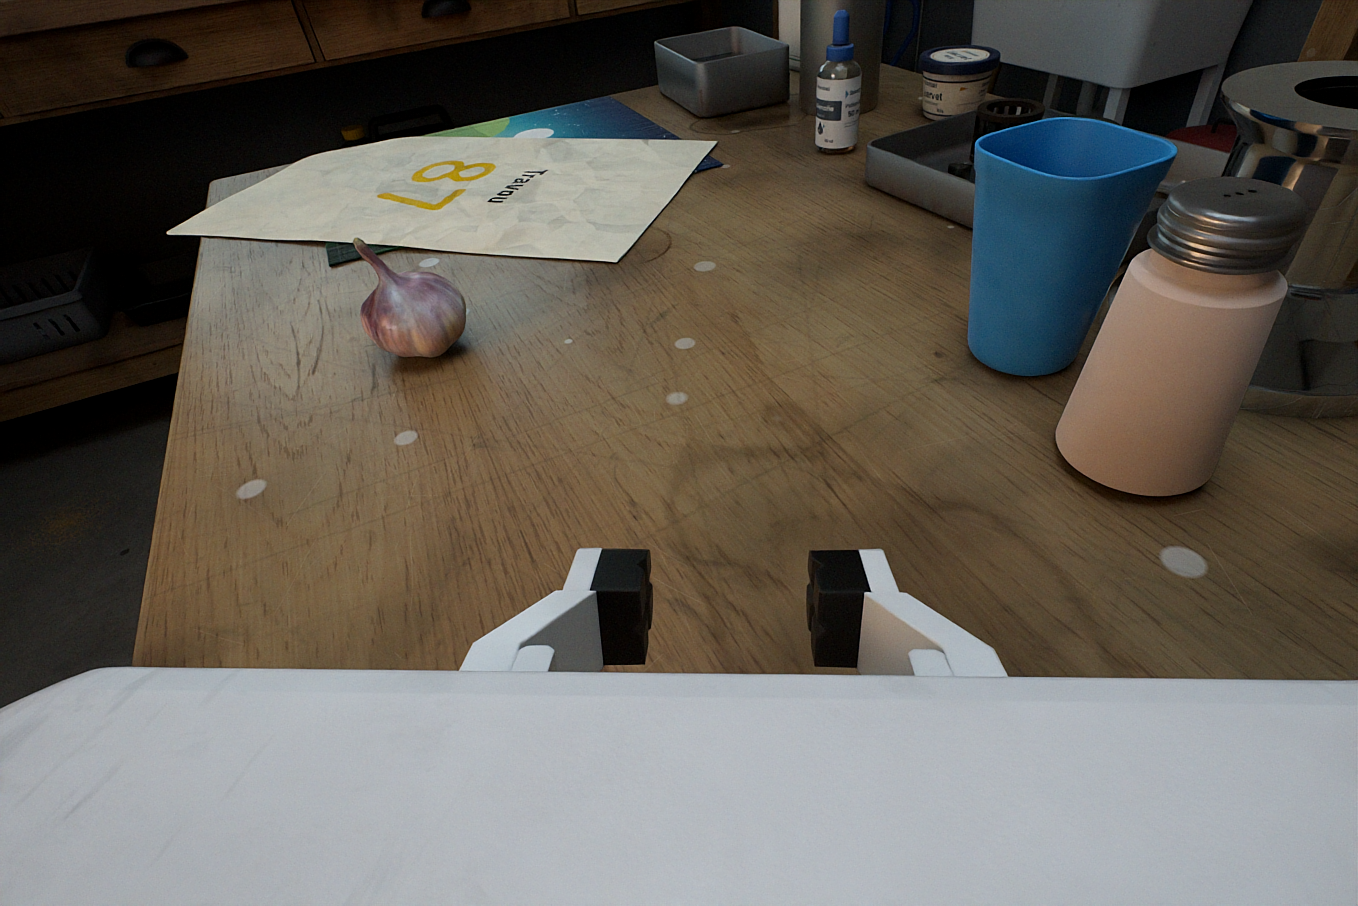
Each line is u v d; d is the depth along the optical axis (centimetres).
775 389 34.6
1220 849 7.2
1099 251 28.6
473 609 25.9
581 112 73.3
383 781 8.1
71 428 181.8
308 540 29.4
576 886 7.0
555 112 74.1
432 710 9.1
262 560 28.7
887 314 38.9
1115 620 23.4
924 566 25.7
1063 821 7.5
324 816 7.7
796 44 76.9
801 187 53.6
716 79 66.3
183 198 195.3
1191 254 22.0
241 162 196.4
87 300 161.8
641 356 37.8
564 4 157.0
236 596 27.4
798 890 6.9
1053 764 8.1
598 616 13.2
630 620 13.2
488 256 49.0
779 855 7.2
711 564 26.6
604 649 13.6
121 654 125.9
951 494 28.3
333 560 28.4
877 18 61.2
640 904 6.8
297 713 9.1
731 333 38.8
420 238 51.4
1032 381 33.4
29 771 8.3
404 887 7.0
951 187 45.5
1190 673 21.8
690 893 6.9
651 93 77.3
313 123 198.4
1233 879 6.9
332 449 33.9
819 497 28.8
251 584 27.8
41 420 185.8
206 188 196.3
